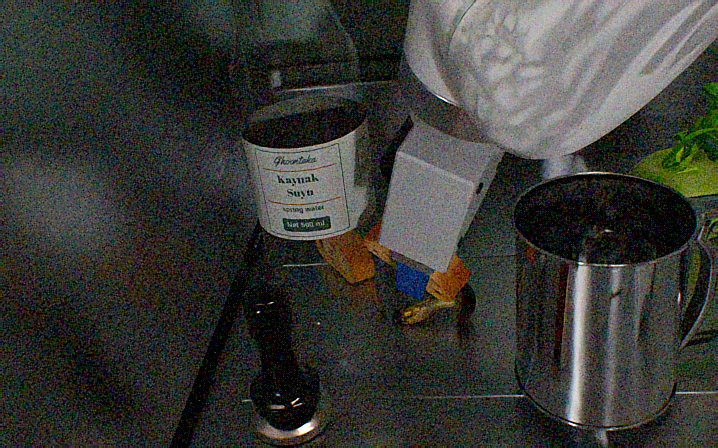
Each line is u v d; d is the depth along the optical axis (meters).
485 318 0.595
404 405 0.525
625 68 0.252
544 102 0.261
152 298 0.481
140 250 0.467
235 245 0.660
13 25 0.345
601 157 0.796
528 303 0.456
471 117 0.290
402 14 0.763
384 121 0.811
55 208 0.372
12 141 0.339
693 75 0.752
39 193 0.359
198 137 0.581
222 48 0.653
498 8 0.257
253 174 0.517
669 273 0.413
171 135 0.527
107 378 0.416
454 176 0.354
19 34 0.349
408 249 0.408
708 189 0.612
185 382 0.528
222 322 0.661
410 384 0.542
